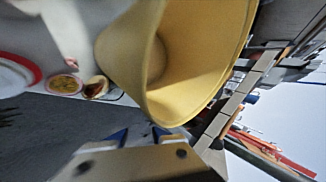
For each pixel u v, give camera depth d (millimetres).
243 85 343
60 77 191
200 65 275
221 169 304
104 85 203
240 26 164
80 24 183
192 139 373
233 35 184
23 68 125
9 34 140
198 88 280
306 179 1560
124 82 100
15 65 119
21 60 131
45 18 154
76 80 199
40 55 169
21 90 113
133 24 68
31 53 161
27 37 151
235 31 176
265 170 1778
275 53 333
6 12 76
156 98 258
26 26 146
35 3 73
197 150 331
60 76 191
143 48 51
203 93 268
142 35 51
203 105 248
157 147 57
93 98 201
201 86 278
